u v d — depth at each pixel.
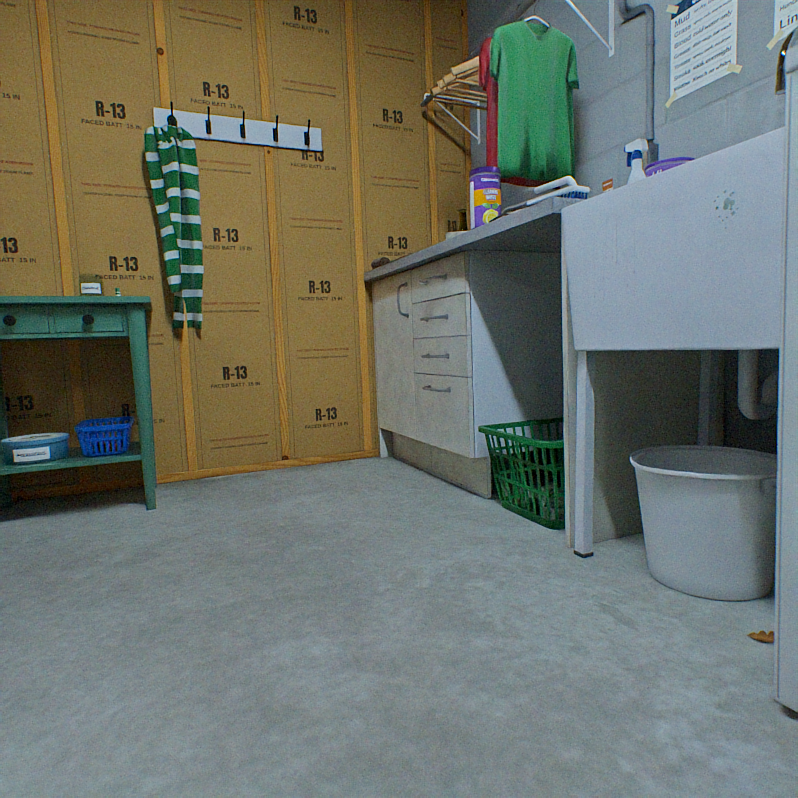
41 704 0.889
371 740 0.777
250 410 2.495
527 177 1.899
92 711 0.866
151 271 2.298
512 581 1.268
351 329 2.661
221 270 2.407
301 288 2.550
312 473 2.438
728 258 0.955
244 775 0.723
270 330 2.509
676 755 0.729
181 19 2.286
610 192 1.175
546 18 2.259
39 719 0.853
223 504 1.999
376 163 2.659
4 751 0.787
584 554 1.384
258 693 0.892
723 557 1.122
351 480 2.282
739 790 0.671
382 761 0.737
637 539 1.501
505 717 0.813
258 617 1.145
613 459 1.492
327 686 0.903
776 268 0.885
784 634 0.782
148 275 2.294
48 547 1.621
